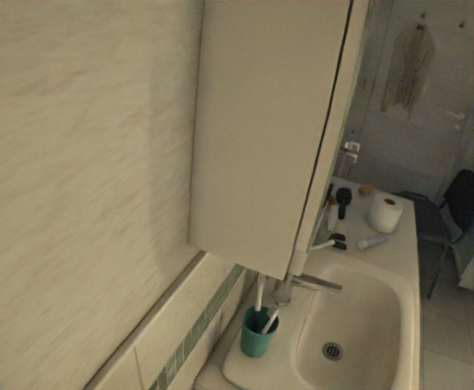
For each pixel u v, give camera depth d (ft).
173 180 1.074
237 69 0.938
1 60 0.421
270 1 0.811
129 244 0.937
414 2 7.103
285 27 0.830
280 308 2.602
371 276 3.031
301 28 0.815
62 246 0.676
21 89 0.472
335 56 0.814
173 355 1.505
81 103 0.610
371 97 8.678
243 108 0.987
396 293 2.848
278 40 0.854
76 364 0.827
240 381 2.024
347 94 0.850
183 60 0.899
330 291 2.400
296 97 0.908
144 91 0.786
